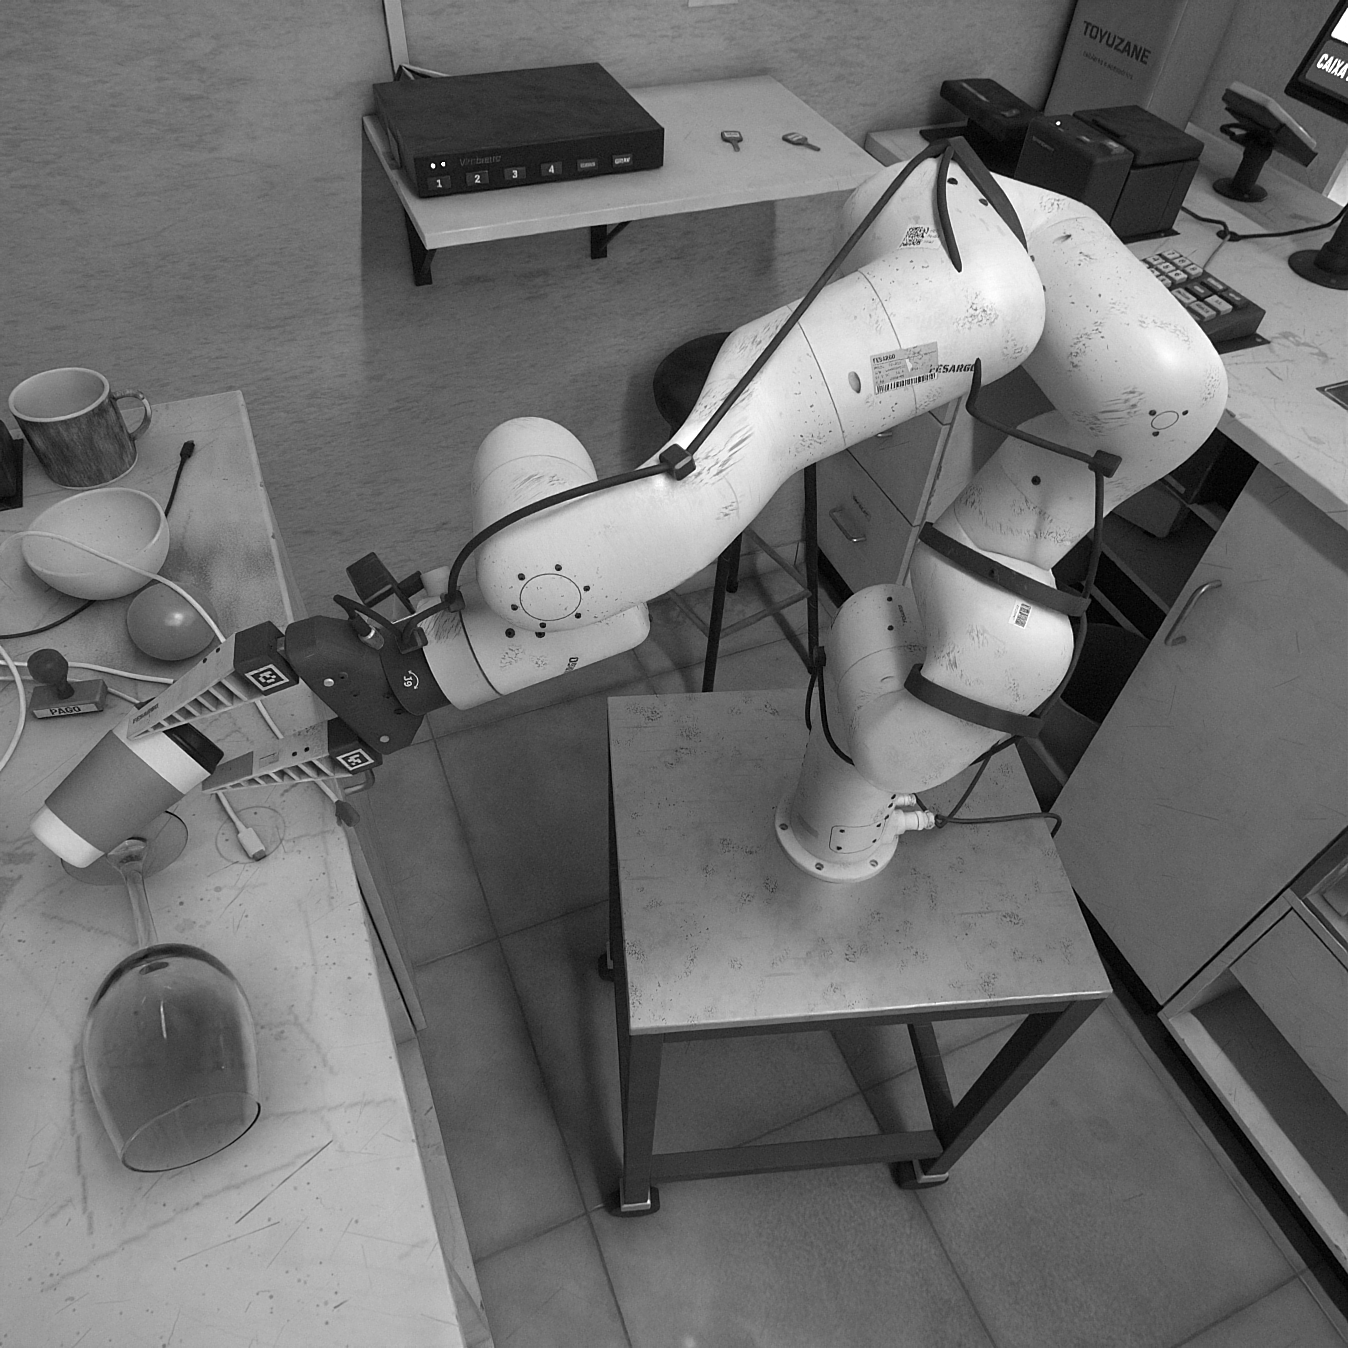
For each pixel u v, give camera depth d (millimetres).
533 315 1608
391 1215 597
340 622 606
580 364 1709
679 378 1599
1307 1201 1352
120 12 1134
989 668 656
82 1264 573
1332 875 1185
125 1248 579
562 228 1155
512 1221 1396
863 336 506
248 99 1243
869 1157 1282
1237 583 1186
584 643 600
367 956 703
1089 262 572
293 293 1435
